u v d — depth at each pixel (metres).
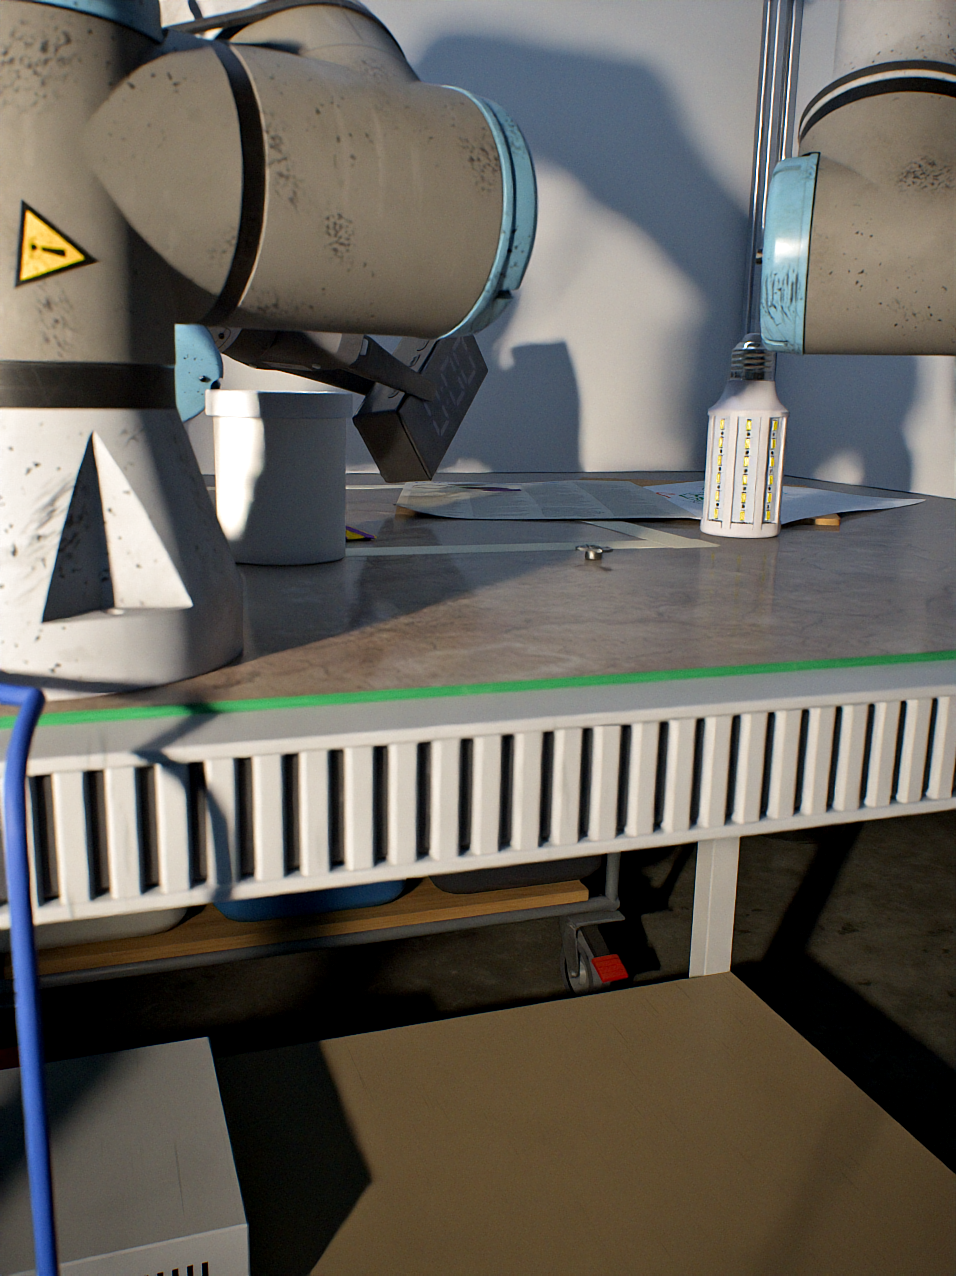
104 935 1.462
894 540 0.707
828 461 1.162
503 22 1.095
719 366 1.250
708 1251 0.928
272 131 0.346
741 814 0.355
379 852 0.320
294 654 0.380
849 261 0.496
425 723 0.316
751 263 1.223
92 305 0.322
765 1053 1.207
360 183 0.365
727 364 1.252
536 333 1.173
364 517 0.772
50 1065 0.968
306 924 1.542
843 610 0.477
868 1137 1.074
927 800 0.378
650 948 1.906
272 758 0.300
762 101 1.188
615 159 1.161
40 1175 0.262
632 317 1.204
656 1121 1.091
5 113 0.301
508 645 0.400
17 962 0.250
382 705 0.333
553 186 1.146
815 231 0.498
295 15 0.396
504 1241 0.934
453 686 0.347
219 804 0.298
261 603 0.466
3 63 0.299
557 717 0.325
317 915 1.569
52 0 0.300
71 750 0.287
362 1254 0.917
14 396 0.317
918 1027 1.684
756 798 0.355
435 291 0.404
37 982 0.253
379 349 0.783
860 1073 1.568
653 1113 1.103
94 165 0.316
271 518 0.555
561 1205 0.977
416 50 1.074
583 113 1.140
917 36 0.516
